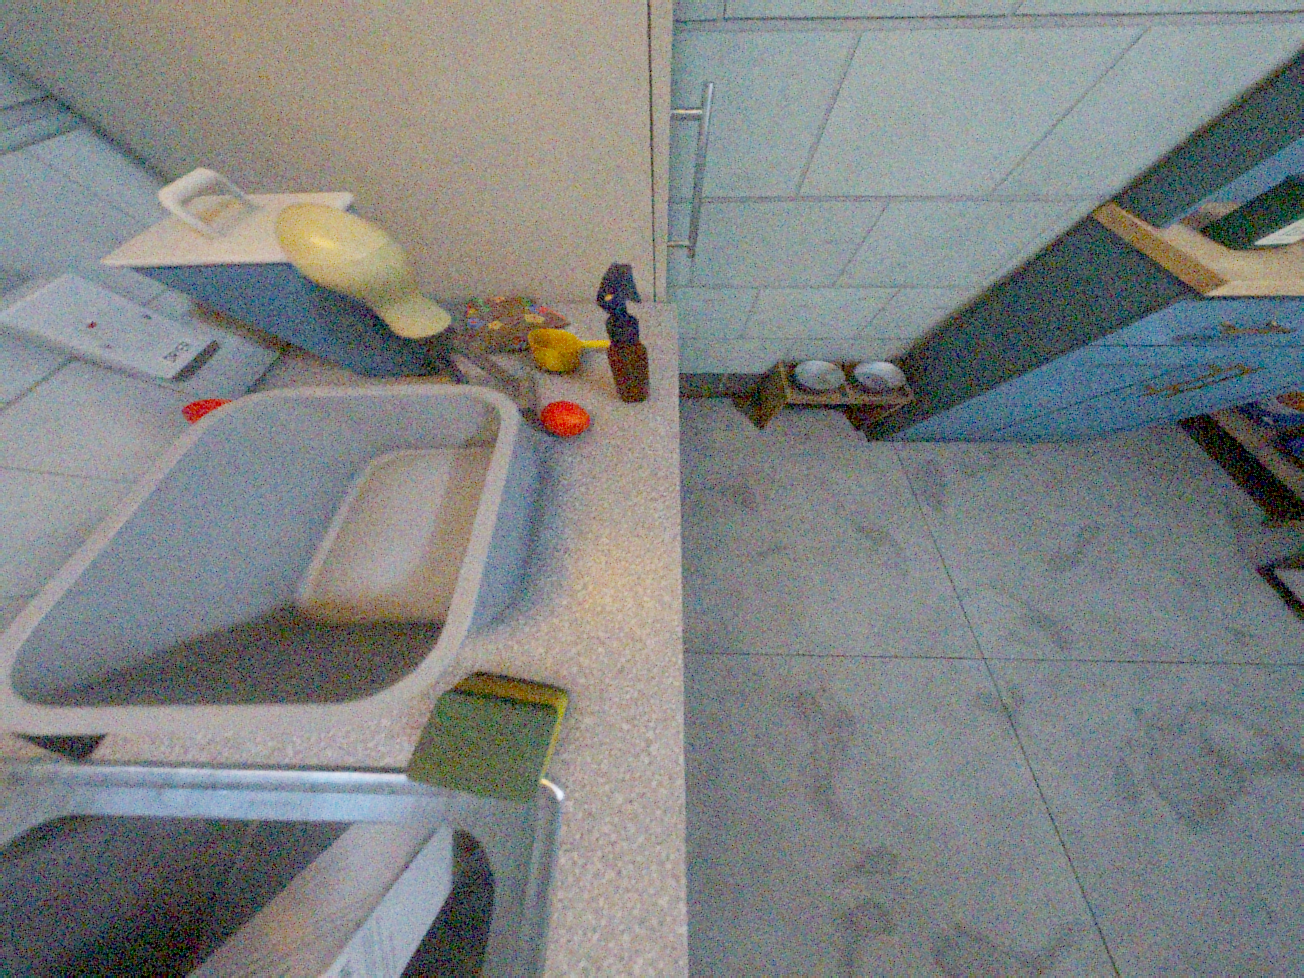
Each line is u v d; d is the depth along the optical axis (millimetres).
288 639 213
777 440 1358
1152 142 533
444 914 277
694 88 477
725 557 1111
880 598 1039
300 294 249
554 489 307
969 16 409
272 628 224
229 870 288
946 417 1030
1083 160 559
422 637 213
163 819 253
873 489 1237
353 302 267
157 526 192
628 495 303
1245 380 793
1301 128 438
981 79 464
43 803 198
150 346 287
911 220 665
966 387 915
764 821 785
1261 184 583
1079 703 896
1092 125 513
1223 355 685
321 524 276
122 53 233
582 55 231
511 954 167
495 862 184
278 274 229
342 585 260
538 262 402
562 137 278
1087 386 832
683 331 1022
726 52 442
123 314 271
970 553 1109
